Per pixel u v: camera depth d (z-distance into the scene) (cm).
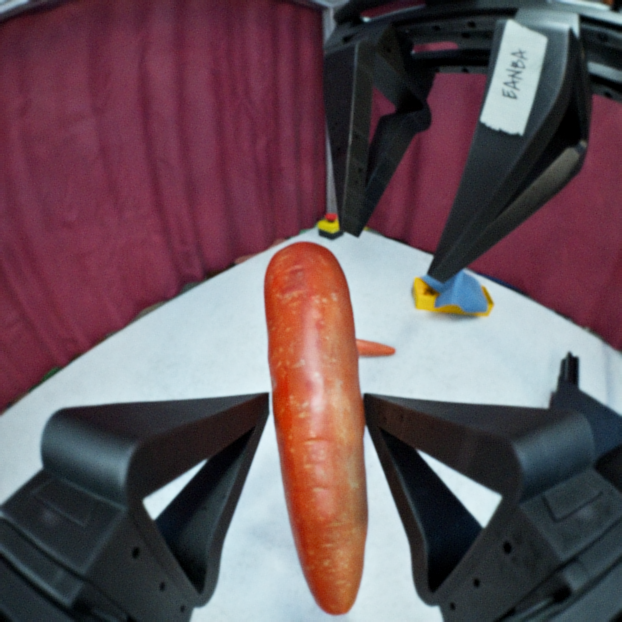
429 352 52.7
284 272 10.8
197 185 63.4
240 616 17.9
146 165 49.4
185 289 100.7
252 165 70.7
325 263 11.1
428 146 65.8
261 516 30.2
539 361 47.4
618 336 43.4
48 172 33.2
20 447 30.5
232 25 42.5
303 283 10.3
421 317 61.0
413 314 61.9
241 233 81.2
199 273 74.3
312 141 81.4
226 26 41.3
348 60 7.0
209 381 49.0
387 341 55.7
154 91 41.8
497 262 70.6
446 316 60.9
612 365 41.4
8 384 37.7
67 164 35.6
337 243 90.7
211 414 5.1
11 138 22.0
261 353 54.4
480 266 74.3
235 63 50.5
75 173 37.8
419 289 68.1
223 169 65.5
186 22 35.0
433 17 5.1
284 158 78.3
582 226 44.3
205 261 76.6
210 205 68.1
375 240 92.3
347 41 8.7
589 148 33.1
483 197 5.0
